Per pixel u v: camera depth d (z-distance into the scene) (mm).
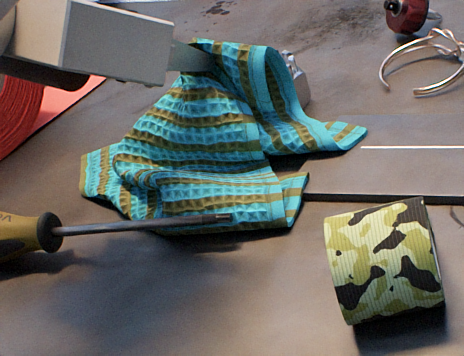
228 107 711
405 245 536
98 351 618
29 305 674
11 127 844
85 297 665
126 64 586
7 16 563
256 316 605
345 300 544
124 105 865
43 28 557
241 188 672
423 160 675
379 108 754
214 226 669
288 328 590
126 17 578
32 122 859
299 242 651
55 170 808
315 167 703
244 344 589
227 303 622
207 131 711
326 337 575
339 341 570
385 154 693
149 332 620
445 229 623
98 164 787
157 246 689
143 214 709
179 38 942
